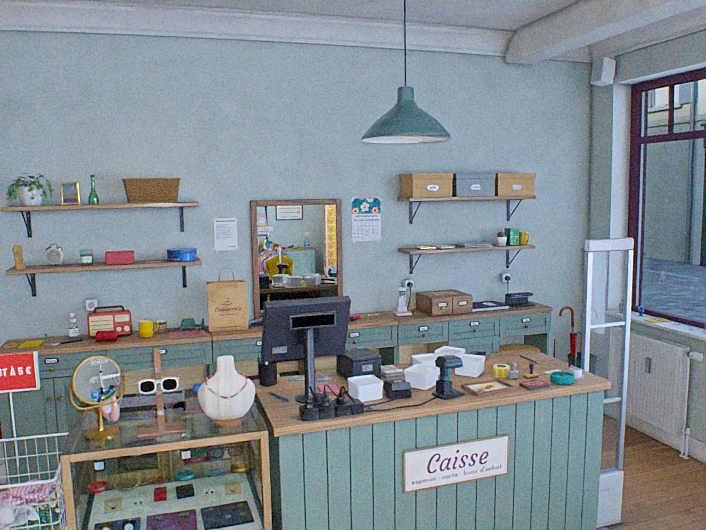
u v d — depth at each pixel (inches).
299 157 157.79
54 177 140.31
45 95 137.81
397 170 166.51
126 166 145.01
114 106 142.72
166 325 147.90
